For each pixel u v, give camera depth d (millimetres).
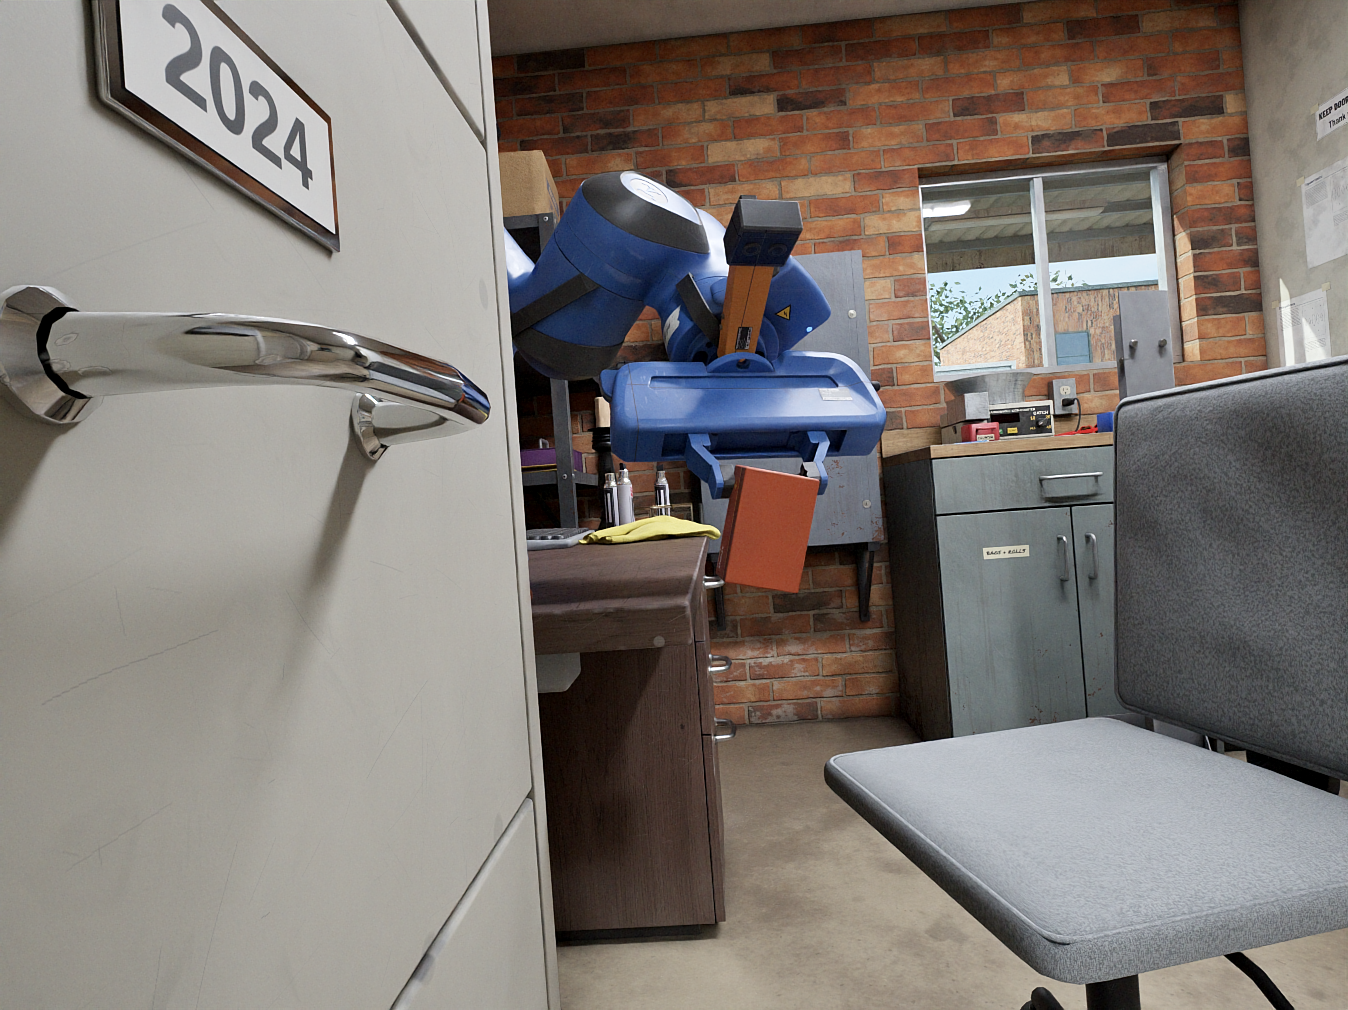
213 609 153
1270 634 847
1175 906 608
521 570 391
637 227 590
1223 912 602
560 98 2784
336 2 229
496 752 328
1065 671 2086
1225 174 2673
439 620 274
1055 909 613
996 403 2371
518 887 345
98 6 133
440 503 284
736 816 1964
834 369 593
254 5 184
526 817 366
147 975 130
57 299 117
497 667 338
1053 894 629
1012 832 722
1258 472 870
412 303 271
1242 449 889
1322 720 794
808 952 1359
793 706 2734
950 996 1215
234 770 156
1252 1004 1146
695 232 618
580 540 1291
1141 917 599
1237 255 2669
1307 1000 1146
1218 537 920
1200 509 943
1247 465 883
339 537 206
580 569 749
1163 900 611
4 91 115
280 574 177
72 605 120
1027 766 918
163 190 148
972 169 2774
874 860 1677
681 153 2762
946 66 2720
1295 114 2456
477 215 360
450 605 286
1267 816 722
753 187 2750
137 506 135
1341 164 2296
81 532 123
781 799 2052
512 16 2581
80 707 120
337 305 215
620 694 1429
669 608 444
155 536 139
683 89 2763
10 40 117
